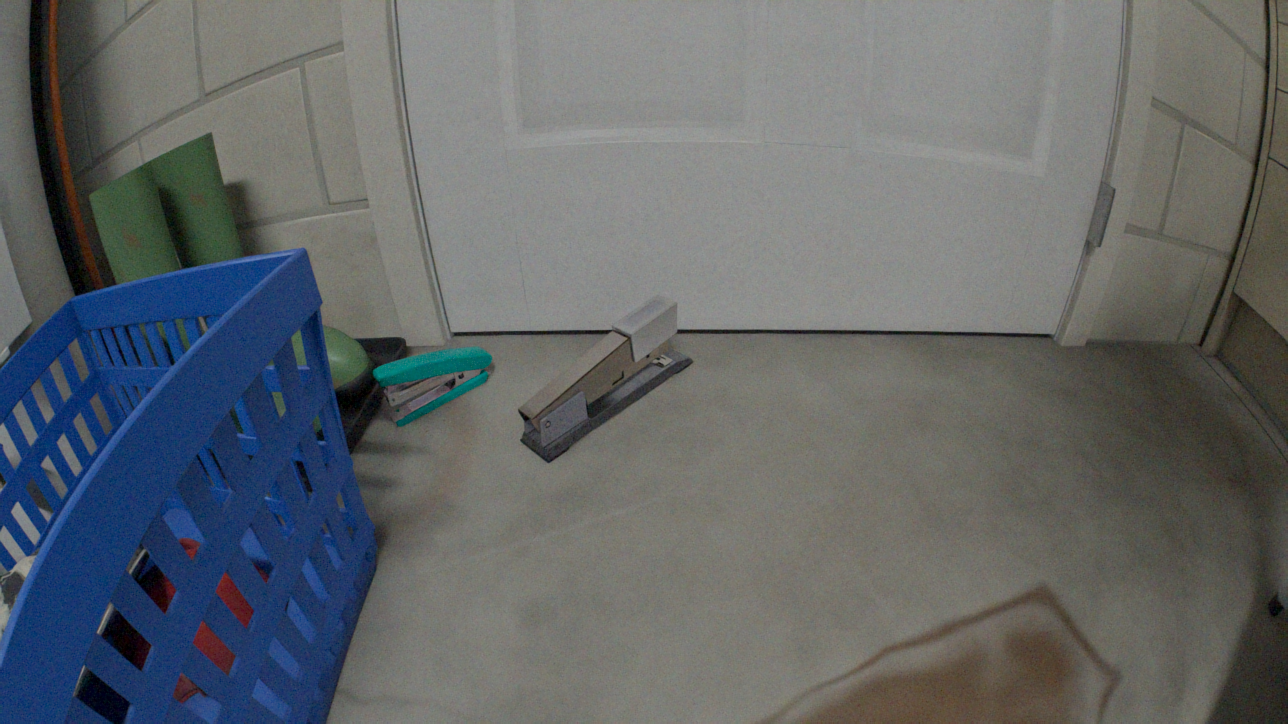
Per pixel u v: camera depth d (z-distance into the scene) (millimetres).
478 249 599
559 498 455
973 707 268
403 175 526
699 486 466
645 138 526
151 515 134
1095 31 389
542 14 446
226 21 386
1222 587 267
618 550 409
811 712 288
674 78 489
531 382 596
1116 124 454
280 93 461
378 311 645
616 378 546
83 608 80
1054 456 465
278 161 513
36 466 200
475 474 477
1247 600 237
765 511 440
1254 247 455
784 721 284
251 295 214
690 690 308
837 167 536
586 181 553
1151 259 560
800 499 449
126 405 323
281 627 230
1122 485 415
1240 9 260
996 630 317
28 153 218
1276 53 248
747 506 445
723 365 619
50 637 57
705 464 489
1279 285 398
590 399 523
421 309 629
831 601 361
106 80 372
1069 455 464
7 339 202
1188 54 357
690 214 575
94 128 413
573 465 489
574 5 442
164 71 401
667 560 401
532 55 474
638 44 468
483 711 288
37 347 215
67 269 502
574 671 320
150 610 124
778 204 565
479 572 386
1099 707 232
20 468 176
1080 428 497
